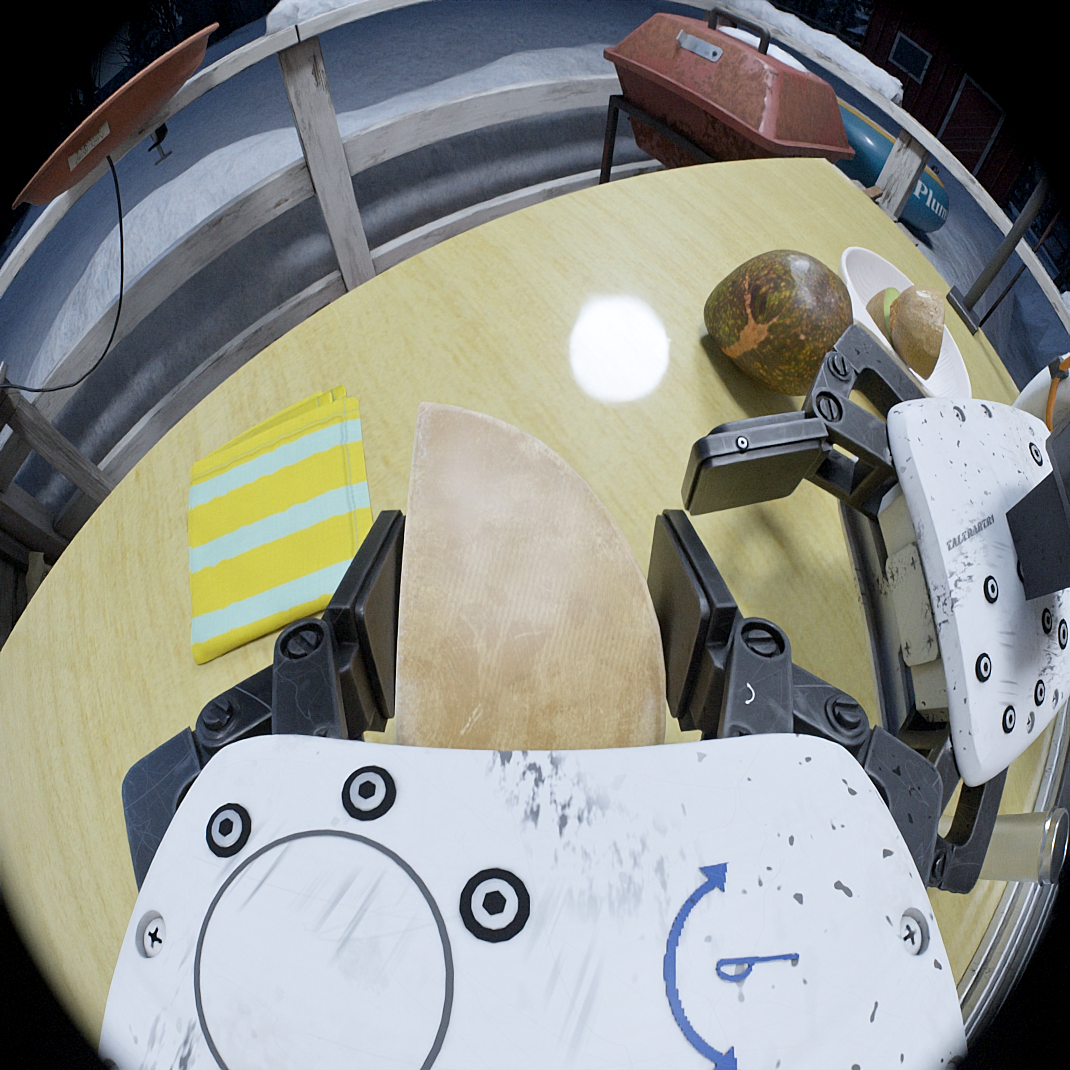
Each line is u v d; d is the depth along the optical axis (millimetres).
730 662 69
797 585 192
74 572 181
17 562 560
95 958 98
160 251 738
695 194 308
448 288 250
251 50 367
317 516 193
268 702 66
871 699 173
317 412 213
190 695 166
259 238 877
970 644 65
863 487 103
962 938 114
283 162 831
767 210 313
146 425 819
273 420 213
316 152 643
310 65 478
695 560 88
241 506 194
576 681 97
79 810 132
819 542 200
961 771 62
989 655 62
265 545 188
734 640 72
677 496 206
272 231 888
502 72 1070
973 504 71
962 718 63
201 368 865
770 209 315
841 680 177
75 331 682
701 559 88
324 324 241
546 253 264
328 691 62
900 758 54
